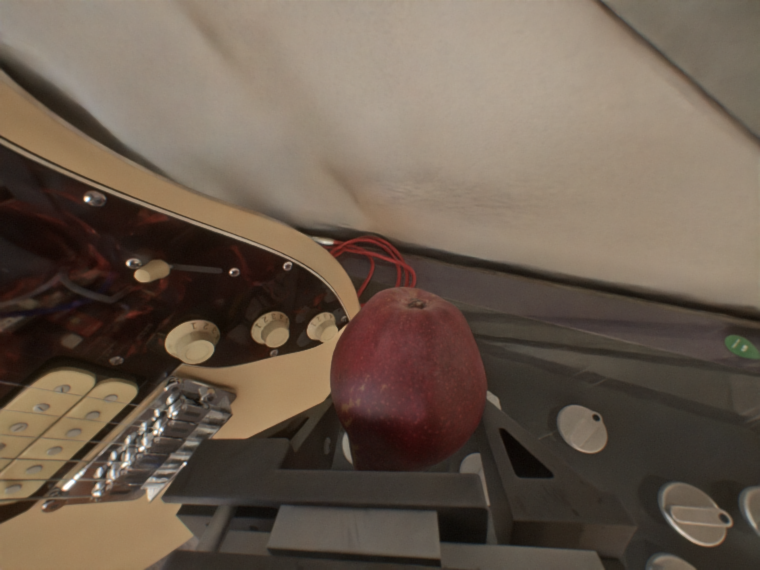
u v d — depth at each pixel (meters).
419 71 0.201
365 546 0.056
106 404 0.124
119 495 0.144
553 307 0.336
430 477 0.065
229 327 0.155
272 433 0.096
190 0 0.210
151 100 0.330
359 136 0.272
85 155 0.096
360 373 0.089
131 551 0.179
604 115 0.187
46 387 0.107
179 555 0.058
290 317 0.181
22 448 0.111
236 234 0.138
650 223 0.251
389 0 0.170
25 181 0.087
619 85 0.170
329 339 0.196
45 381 0.106
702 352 0.286
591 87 0.175
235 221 0.138
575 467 0.266
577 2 0.145
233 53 0.238
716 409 0.265
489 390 0.311
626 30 0.148
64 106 0.408
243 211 0.146
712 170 0.195
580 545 0.076
